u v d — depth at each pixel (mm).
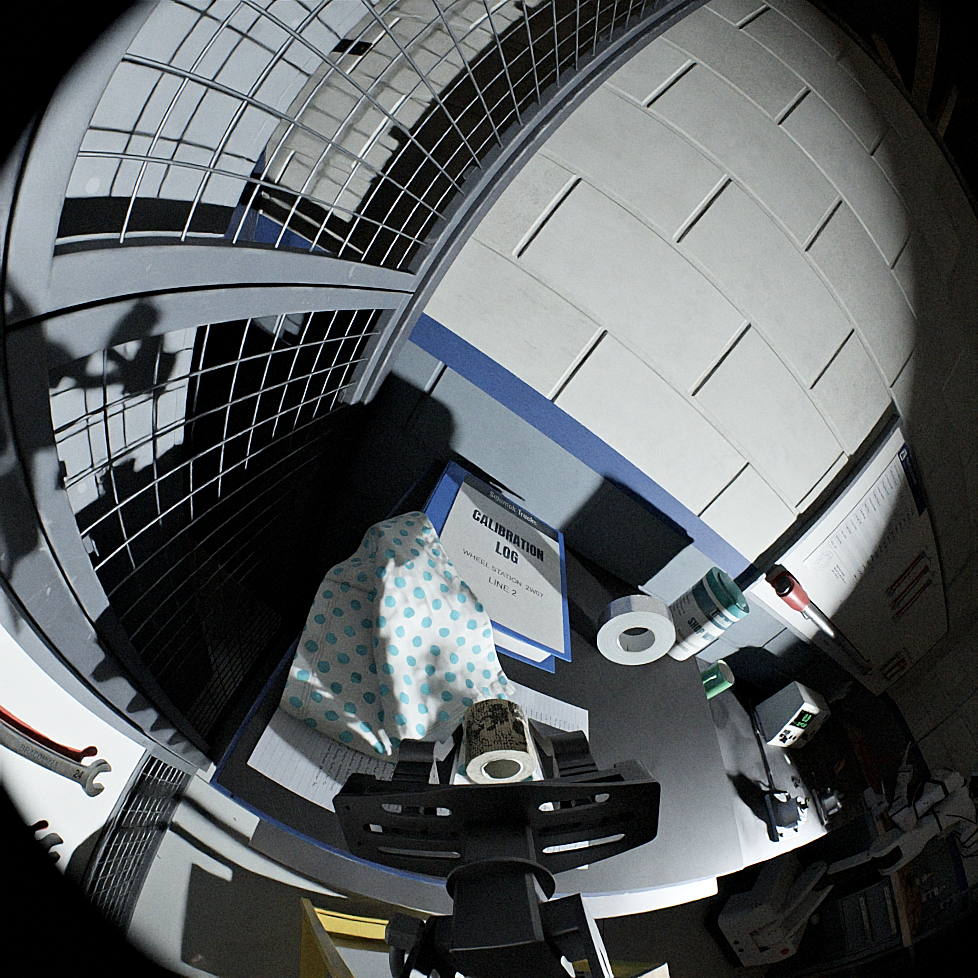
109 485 198
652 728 460
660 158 427
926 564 718
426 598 366
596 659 526
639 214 483
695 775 410
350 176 213
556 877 200
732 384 592
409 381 637
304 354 619
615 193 469
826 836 981
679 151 415
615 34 256
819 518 668
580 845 245
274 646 862
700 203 457
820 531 686
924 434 567
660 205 468
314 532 755
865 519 661
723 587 616
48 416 54
